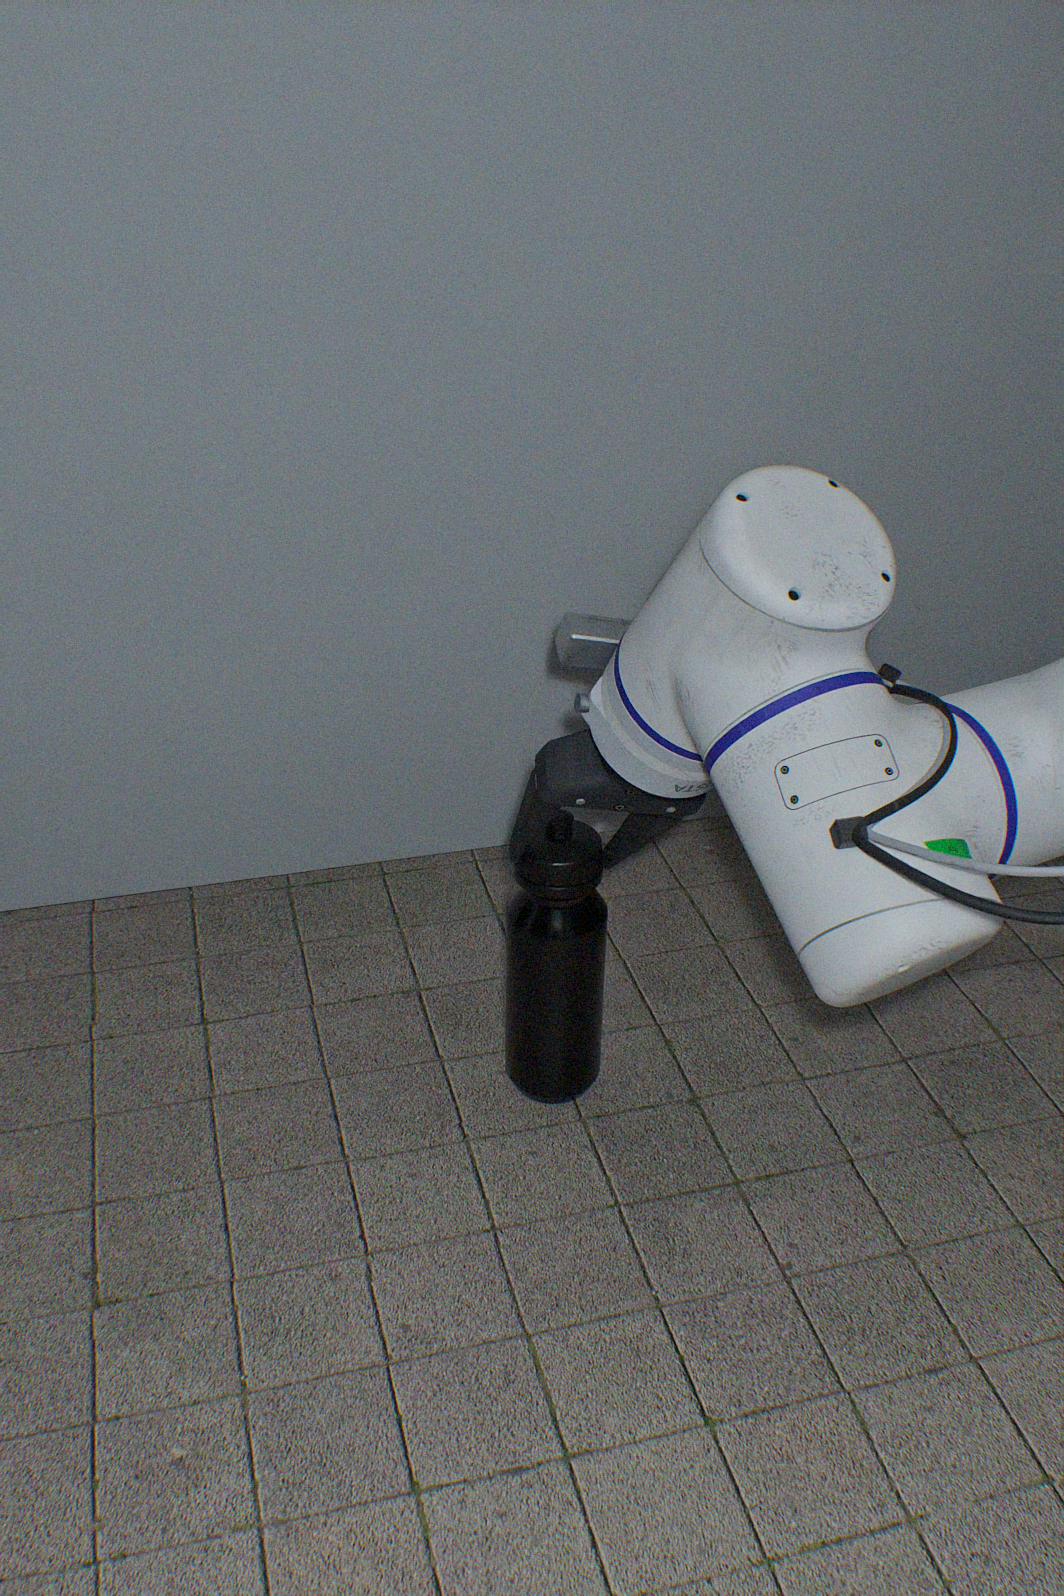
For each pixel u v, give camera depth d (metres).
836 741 0.665
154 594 1.161
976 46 1.105
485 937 1.252
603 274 1.123
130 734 1.219
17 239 1.000
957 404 1.265
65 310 1.033
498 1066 1.108
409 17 0.992
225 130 0.999
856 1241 0.959
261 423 1.113
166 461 1.109
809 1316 0.905
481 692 1.288
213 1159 1.017
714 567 0.668
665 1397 0.852
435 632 1.246
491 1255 0.946
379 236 1.064
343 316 1.088
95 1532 0.770
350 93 1.008
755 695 0.681
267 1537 0.770
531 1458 0.816
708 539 0.672
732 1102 1.076
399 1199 0.987
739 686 0.686
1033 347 1.255
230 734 1.244
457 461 1.171
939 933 0.634
